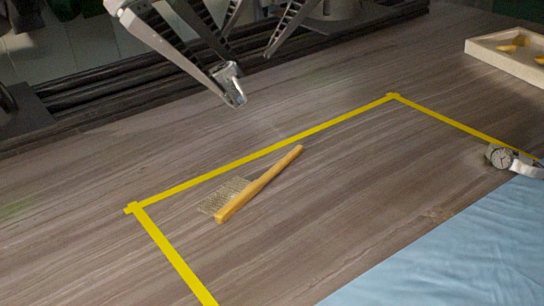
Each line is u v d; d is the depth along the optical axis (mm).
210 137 913
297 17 578
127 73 1087
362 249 647
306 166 814
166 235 695
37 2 1498
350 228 682
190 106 1023
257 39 1211
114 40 1834
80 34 1757
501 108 932
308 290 596
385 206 716
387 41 1254
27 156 900
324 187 764
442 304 565
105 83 1055
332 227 686
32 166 870
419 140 858
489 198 715
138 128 960
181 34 1974
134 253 669
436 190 739
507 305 558
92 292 616
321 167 809
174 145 898
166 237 692
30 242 702
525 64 1009
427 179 763
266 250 657
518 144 827
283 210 724
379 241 657
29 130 884
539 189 724
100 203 767
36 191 806
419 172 780
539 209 688
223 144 889
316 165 815
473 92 993
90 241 695
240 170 817
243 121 955
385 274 608
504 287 579
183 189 784
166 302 595
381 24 1315
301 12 578
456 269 607
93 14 1663
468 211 694
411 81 1053
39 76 1739
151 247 677
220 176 807
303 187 767
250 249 661
